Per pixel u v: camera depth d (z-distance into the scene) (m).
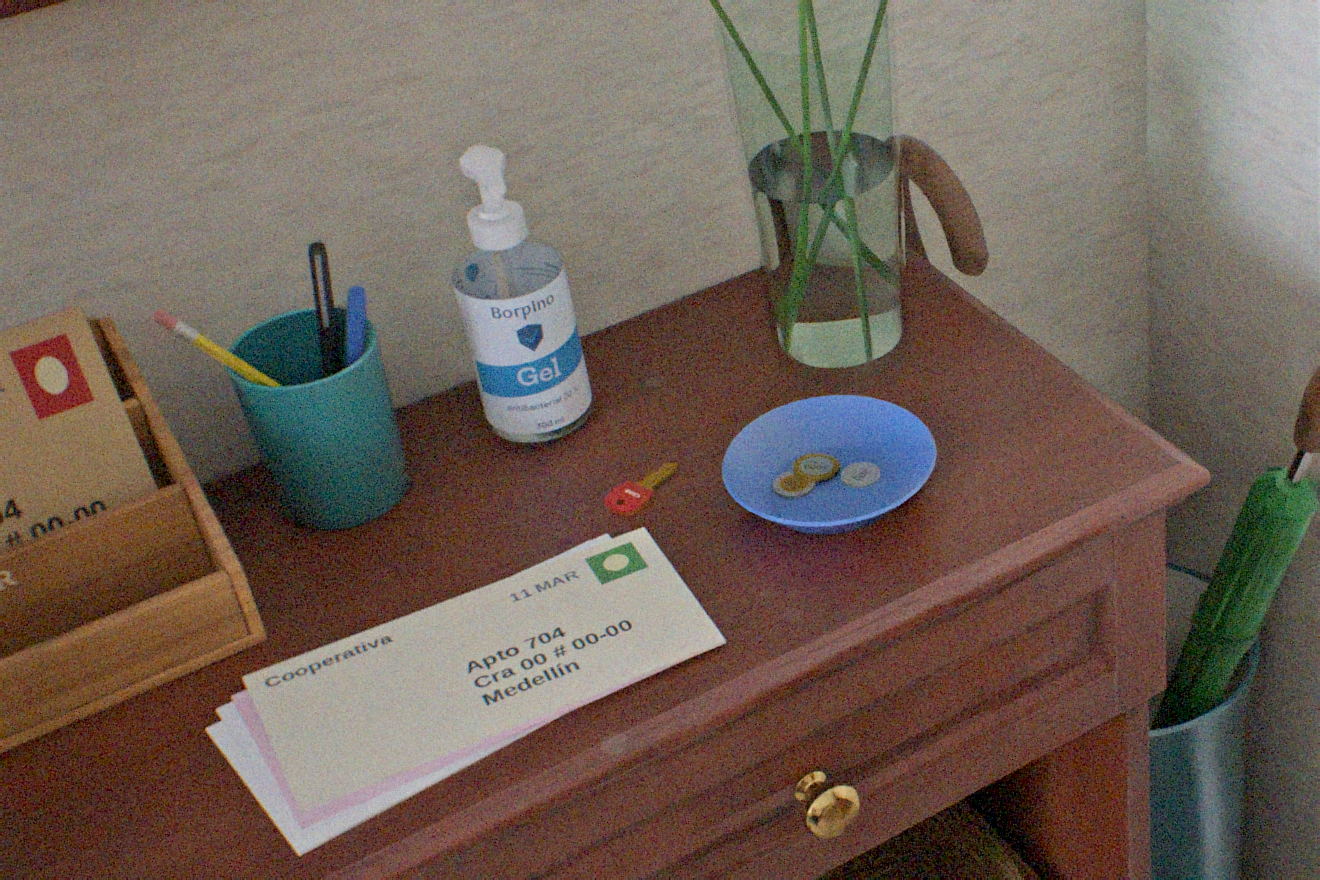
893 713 1.173
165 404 1.204
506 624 1.106
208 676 1.098
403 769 1.026
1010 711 1.231
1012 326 1.319
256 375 1.144
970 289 1.515
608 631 1.097
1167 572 1.677
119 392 1.152
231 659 1.107
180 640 1.087
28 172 1.098
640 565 1.138
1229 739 1.591
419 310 1.266
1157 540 1.224
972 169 1.461
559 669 1.076
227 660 1.107
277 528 1.193
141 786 1.037
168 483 1.144
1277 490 1.361
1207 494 1.666
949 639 1.161
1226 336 1.556
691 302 1.354
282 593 1.148
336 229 1.210
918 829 1.652
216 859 0.996
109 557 1.093
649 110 1.289
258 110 1.150
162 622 1.076
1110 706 1.277
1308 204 1.411
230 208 1.168
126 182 1.129
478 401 1.280
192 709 1.079
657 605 1.111
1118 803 1.386
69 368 1.087
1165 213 1.560
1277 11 1.360
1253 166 1.446
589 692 1.061
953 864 1.617
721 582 1.133
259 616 1.107
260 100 1.148
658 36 1.268
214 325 1.197
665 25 1.267
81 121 1.100
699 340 1.319
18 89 1.075
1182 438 1.665
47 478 1.095
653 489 1.201
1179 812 1.598
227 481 1.231
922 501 1.178
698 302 1.354
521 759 1.036
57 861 1.002
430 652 1.092
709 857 1.148
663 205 1.329
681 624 1.098
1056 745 1.265
